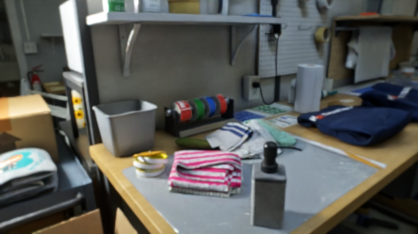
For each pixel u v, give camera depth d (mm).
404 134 1046
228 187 665
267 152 528
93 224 782
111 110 988
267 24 1256
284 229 546
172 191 683
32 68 2984
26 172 798
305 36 1596
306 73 1297
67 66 3062
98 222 791
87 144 1265
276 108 1444
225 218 582
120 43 986
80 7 874
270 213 542
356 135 936
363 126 920
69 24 1098
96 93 963
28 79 2985
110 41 963
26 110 1032
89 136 1031
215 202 639
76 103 1397
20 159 878
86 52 914
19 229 1008
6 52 5525
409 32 2584
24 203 786
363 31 1852
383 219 1620
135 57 1031
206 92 1276
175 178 684
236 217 585
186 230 547
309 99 1323
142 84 1072
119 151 876
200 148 934
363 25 2011
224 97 1239
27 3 2897
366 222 1536
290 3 1455
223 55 1291
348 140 957
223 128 1008
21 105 1117
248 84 1365
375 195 1797
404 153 881
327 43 1810
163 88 1133
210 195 664
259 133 923
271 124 1028
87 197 897
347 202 630
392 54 2195
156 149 948
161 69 1109
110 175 797
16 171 797
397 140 989
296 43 1558
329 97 1682
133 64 1033
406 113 1010
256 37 1398
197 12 956
